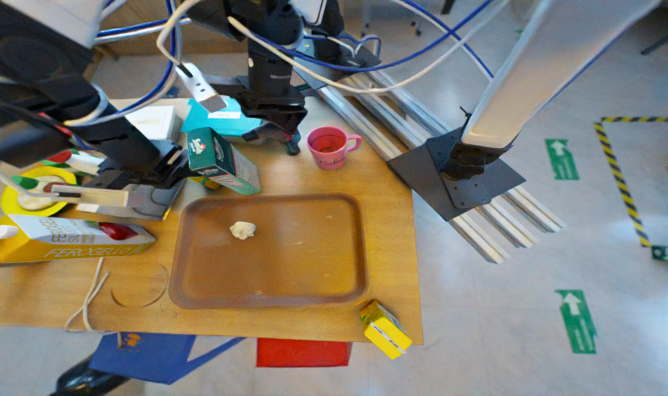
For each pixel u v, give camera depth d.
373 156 0.498
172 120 0.508
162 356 0.646
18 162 0.205
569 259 1.082
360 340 0.387
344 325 0.396
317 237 0.443
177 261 0.426
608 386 0.922
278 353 0.634
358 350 1.005
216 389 0.985
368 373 0.976
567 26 0.147
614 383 0.924
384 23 1.648
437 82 1.455
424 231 1.157
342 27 0.466
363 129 0.486
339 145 0.480
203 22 0.247
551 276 1.062
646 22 1.529
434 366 0.973
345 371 0.983
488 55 1.505
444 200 0.421
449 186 0.419
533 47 0.167
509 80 0.199
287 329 0.398
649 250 1.077
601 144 1.262
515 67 0.187
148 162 0.303
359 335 0.390
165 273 0.439
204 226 0.462
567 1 0.132
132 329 0.410
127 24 1.359
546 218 0.407
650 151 1.235
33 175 0.506
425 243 1.138
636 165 1.214
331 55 0.522
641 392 0.911
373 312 0.351
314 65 0.543
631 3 0.125
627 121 1.299
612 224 1.123
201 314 0.413
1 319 0.427
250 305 0.394
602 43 0.151
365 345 1.010
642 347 0.958
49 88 0.182
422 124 0.505
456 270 1.091
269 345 0.641
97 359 0.652
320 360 0.624
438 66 1.496
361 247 0.419
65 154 0.365
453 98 1.409
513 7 1.636
